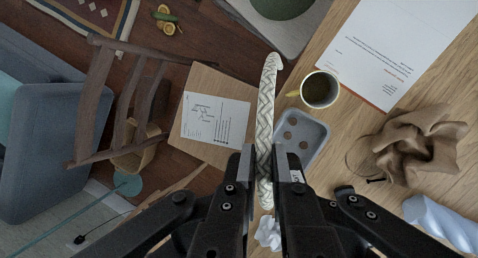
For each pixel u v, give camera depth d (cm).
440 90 48.5
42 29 156.7
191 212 7.6
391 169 51.4
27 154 105.9
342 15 49.5
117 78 151.9
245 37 126.5
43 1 150.2
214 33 130.0
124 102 70.4
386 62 49.5
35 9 154.3
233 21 125.7
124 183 165.5
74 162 63.0
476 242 47.2
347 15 49.2
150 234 6.5
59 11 149.1
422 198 50.7
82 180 154.5
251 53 127.8
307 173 59.7
